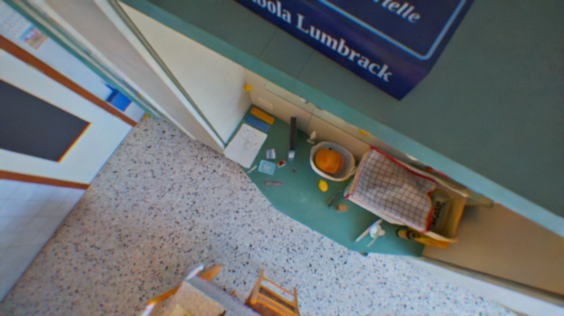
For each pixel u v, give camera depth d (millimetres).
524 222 1079
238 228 2314
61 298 2155
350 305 2181
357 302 2187
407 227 1669
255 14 396
